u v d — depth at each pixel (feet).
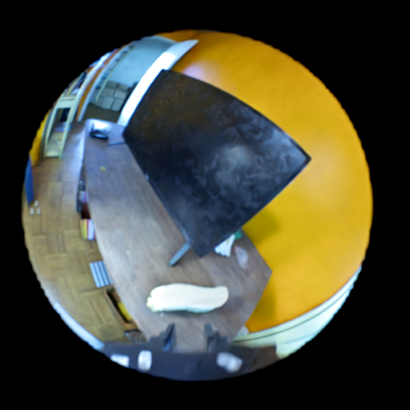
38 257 1.511
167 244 1.405
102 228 1.064
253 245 2.476
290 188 2.261
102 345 1.277
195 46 3.757
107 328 1.804
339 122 1.323
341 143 1.440
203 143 1.151
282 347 1.719
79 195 2.834
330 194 1.744
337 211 1.645
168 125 1.350
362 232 1.137
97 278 2.490
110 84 7.700
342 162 1.504
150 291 0.973
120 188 1.488
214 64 3.195
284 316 2.077
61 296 1.511
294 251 2.177
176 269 1.265
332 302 1.304
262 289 1.768
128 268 0.995
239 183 1.025
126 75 7.876
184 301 0.924
